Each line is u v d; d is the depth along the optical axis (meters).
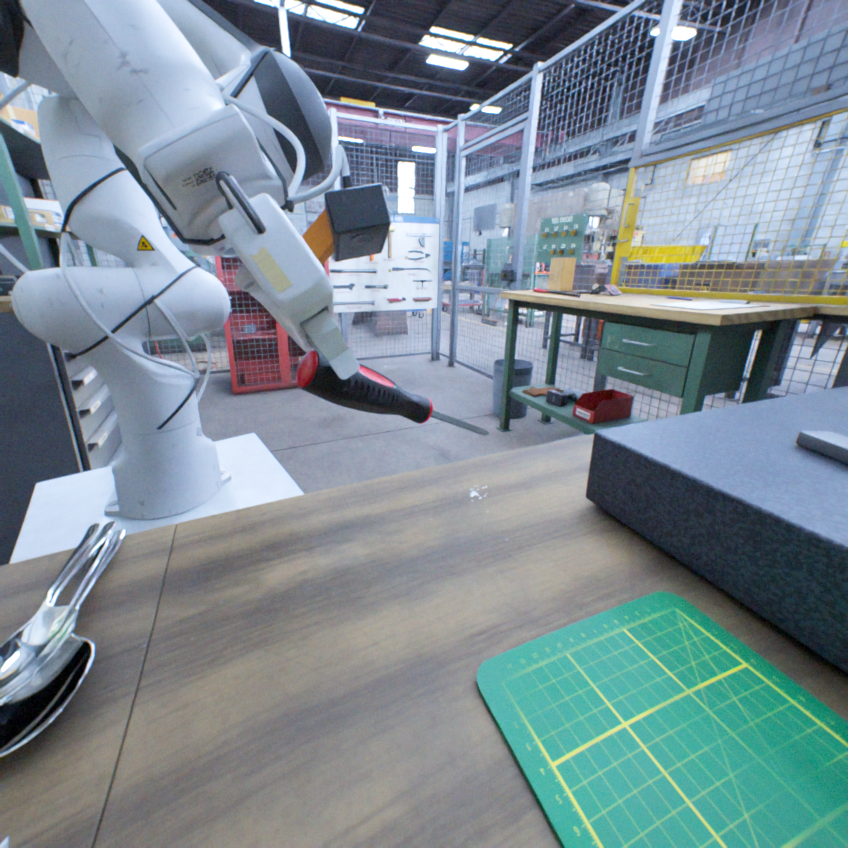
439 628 0.289
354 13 11.292
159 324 0.626
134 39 0.278
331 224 0.308
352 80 14.148
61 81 0.572
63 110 0.606
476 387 3.811
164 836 0.199
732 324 1.624
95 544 0.354
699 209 13.084
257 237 0.233
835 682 0.272
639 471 0.367
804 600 0.278
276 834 0.197
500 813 0.203
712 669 0.268
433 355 4.806
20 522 1.456
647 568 0.349
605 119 15.947
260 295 0.366
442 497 0.442
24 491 1.435
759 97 1.851
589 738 0.229
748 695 0.256
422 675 0.258
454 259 4.201
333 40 13.002
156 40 0.284
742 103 1.904
